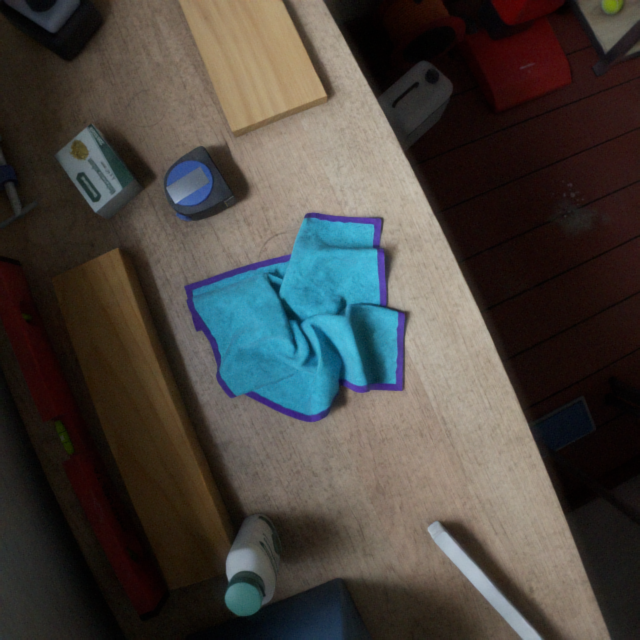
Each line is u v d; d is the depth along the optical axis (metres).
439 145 1.491
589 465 1.456
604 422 1.461
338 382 0.549
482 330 0.570
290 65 0.563
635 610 0.880
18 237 0.574
